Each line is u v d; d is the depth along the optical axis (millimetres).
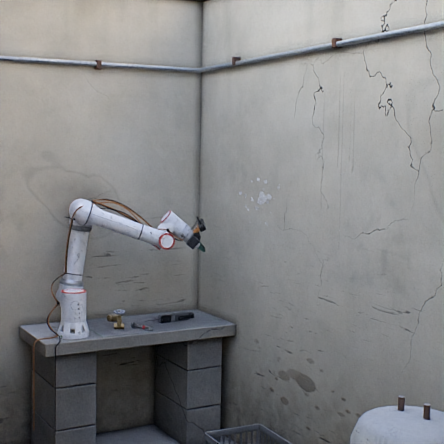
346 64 3200
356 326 3185
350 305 3215
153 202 4190
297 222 3524
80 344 3589
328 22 3295
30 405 3942
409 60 2887
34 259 3891
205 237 4271
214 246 4187
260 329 3812
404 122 2917
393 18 2955
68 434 3638
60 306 3713
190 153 4277
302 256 3497
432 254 2810
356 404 3197
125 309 4159
